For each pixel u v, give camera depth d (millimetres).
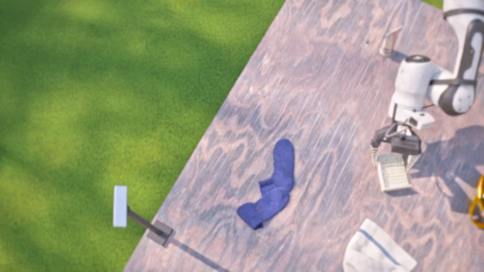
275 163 1420
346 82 1522
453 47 1543
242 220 1389
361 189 1398
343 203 1387
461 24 1155
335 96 1508
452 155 1414
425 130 1448
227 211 1401
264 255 1349
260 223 1367
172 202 1421
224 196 1418
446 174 1395
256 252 1354
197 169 1453
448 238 1329
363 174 1413
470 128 1440
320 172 1424
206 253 1362
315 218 1377
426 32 1569
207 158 1463
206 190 1428
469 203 1359
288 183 1407
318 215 1379
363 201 1385
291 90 1525
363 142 1448
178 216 1405
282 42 1589
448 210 1357
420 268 1305
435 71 1256
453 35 1559
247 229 1379
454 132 1440
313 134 1468
